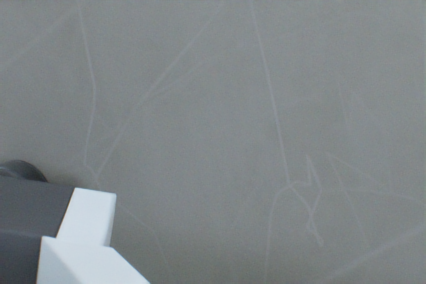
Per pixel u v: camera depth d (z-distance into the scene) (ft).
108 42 0.446
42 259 0.362
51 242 0.359
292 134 0.428
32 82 0.462
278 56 0.423
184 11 0.432
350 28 0.411
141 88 0.446
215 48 0.431
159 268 0.461
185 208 0.451
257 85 0.428
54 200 0.392
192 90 0.438
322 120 0.423
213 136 0.440
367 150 0.419
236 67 0.430
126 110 0.450
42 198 0.392
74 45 0.452
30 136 0.469
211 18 0.429
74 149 0.463
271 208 0.438
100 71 0.450
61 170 0.467
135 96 0.447
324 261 0.435
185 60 0.436
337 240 0.431
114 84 0.449
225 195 0.444
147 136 0.450
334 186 0.427
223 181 0.442
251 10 0.422
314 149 0.426
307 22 0.416
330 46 0.415
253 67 0.427
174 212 0.453
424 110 0.408
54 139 0.465
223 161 0.441
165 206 0.454
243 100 0.432
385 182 0.419
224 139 0.438
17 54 0.462
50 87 0.460
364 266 0.430
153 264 0.462
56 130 0.464
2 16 0.460
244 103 0.432
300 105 0.424
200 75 0.436
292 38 0.419
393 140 0.415
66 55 0.454
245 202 0.441
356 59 0.413
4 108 0.470
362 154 0.420
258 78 0.428
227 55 0.430
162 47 0.439
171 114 0.444
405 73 0.407
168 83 0.441
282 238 0.439
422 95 0.407
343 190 0.426
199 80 0.436
